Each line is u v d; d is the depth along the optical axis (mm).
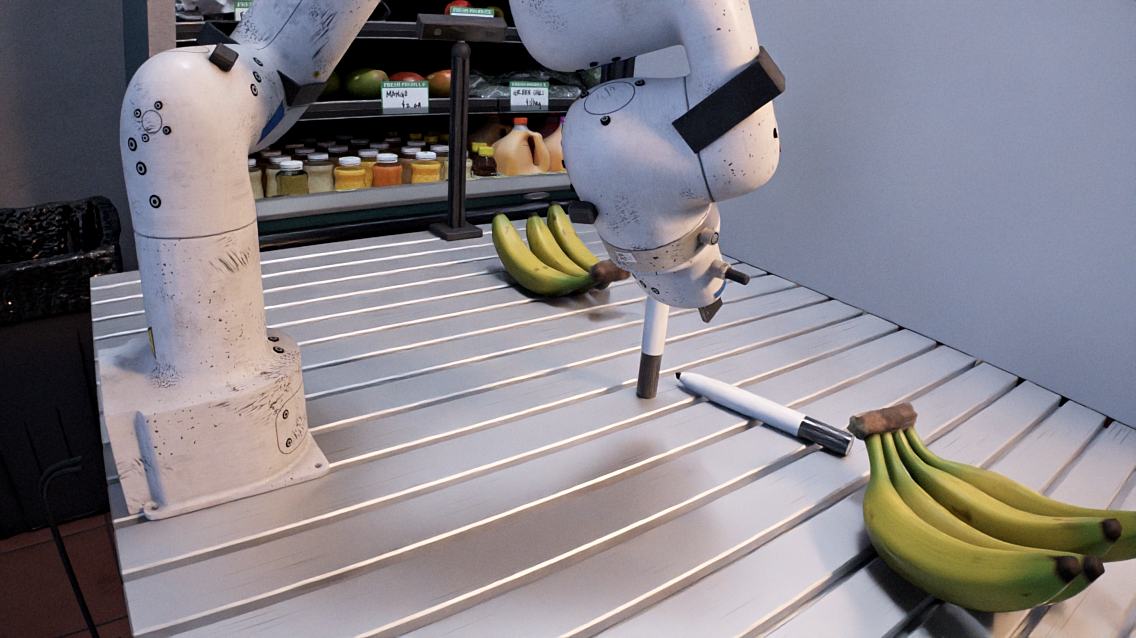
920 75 738
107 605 1175
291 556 398
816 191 888
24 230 1486
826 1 816
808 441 561
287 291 789
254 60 430
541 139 2082
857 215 845
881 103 786
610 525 450
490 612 373
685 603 388
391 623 359
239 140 397
